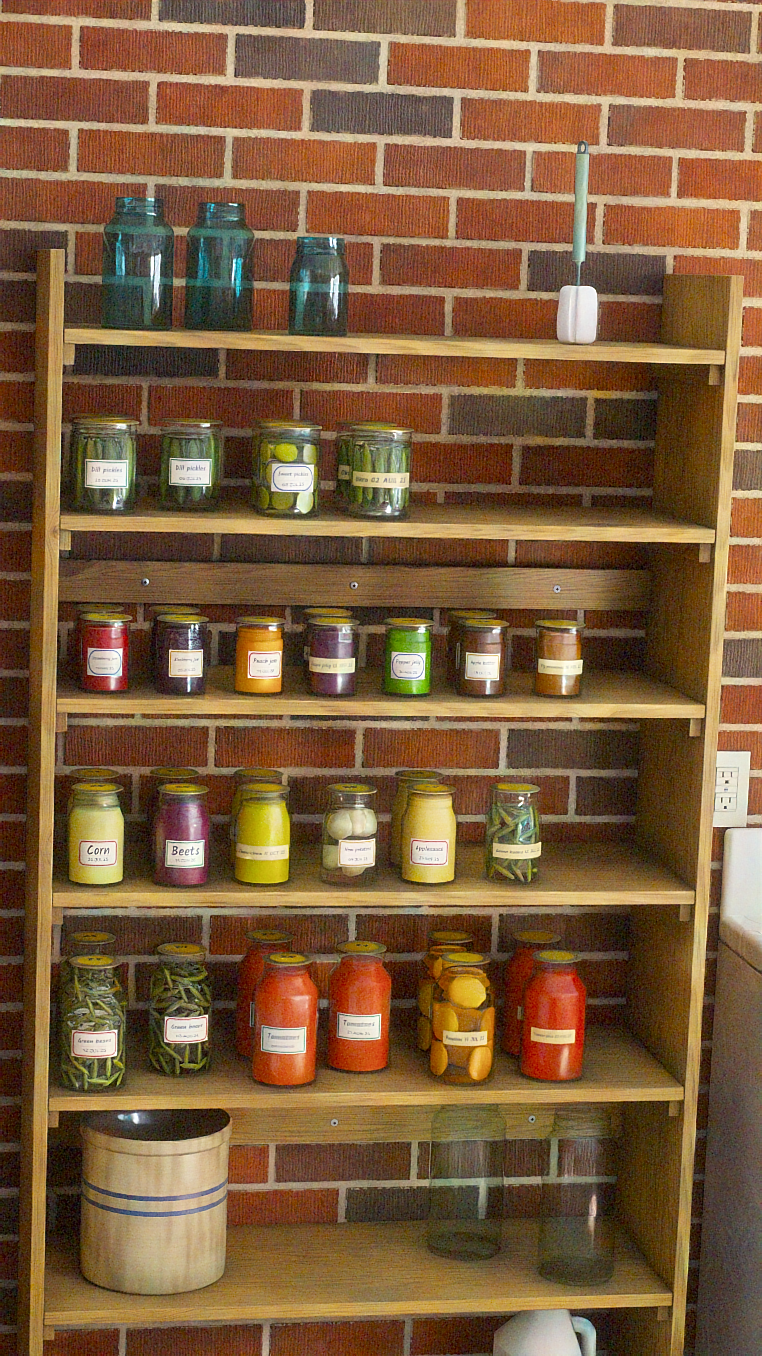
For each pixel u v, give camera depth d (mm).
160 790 3666
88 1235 3806
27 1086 3809
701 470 3765
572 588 3990
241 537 3918
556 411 3970
